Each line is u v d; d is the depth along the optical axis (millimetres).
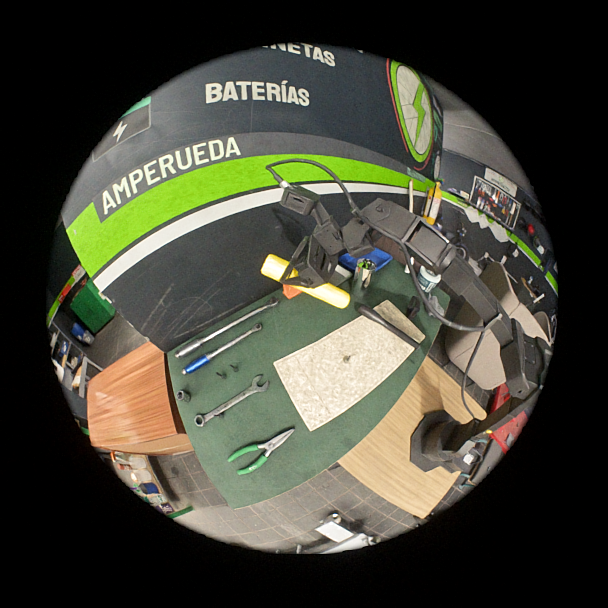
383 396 277
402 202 736
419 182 734
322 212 198
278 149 250
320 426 248
